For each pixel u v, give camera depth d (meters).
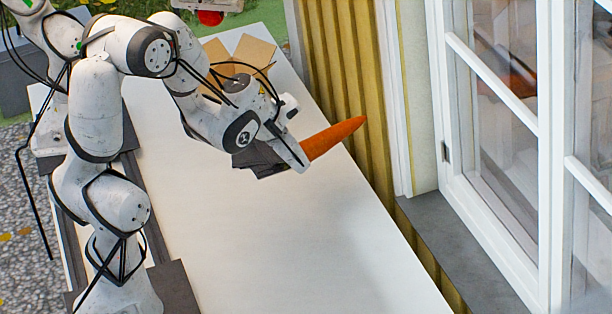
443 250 2.561
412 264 2.547
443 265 2.517
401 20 2.468
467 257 2.529
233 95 2.455
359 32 2.794
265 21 5.392
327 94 3.268
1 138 4.799
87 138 2.159
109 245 2.253
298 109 2.578
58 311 3.791
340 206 2.763
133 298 2.354
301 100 3.202
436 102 2.582
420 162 2.697
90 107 2.136
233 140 2.458
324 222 2.718
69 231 2.749
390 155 2.842
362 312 2.435
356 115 3.002
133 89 3.379
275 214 2.769
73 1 5.842
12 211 4.326
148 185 2.943
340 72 3.051
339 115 3.266
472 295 2.422
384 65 2.583
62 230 2.755
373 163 3.037
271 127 2.533
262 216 2.769
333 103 3.286
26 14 2.781
